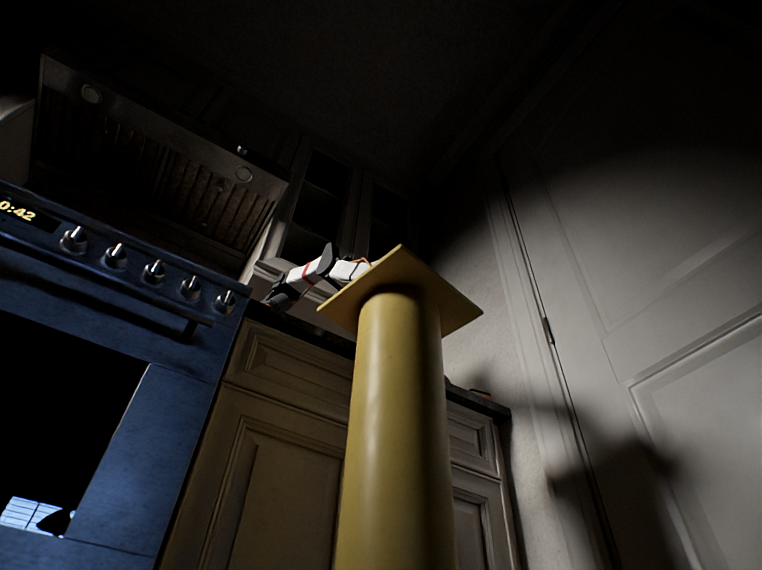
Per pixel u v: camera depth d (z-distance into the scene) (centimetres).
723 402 80.6
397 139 235.3
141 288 80.5
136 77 183.5
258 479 81.7
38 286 78.6
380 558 54.9
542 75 197.2
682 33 128.6
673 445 84.9
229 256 189.0
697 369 86.8
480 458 112.8
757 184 91.6
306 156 213.8
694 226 100.0
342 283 120.7
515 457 117.3
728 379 81.4
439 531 58.5
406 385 72.4
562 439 104.7
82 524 61.9
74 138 159.7
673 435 85.6
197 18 202.7
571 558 90.5
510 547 100.9
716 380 83.1
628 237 115.0
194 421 78.3
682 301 95.0
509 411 125.2
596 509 92.0
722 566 71.3
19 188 86.9
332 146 233.2
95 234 91.7
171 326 87.1
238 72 217.2
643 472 87.4
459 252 190.8
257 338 100.7
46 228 86.8
